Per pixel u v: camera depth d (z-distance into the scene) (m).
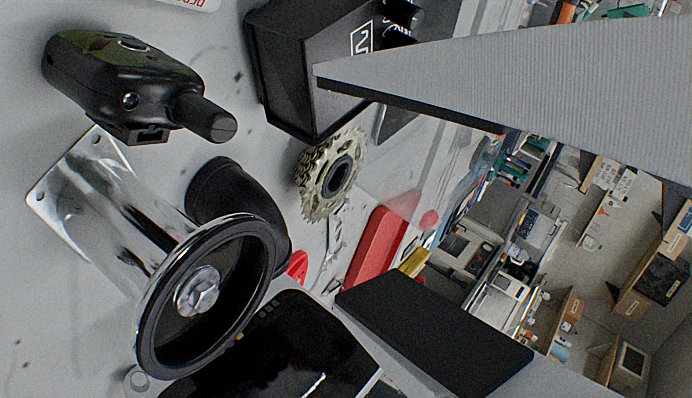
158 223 0.251
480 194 1.925
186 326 0.266
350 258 0.836
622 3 3.016
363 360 0.505
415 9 0.341
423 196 1.148
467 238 4.223
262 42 0.336
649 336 4.267
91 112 0.197
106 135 0.280
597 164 1.179
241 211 0.371
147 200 0.264
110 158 0.292
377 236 0.897
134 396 0.403
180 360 0.269
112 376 0.402
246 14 0.334
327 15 0.318
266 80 0.370
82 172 0.270
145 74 0.199
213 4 0.285
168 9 0.273
